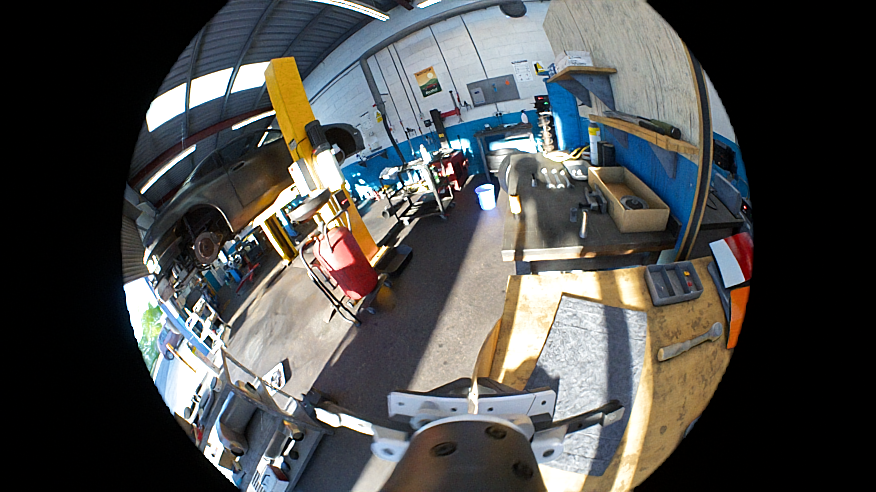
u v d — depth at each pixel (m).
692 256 0.683
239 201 1.348
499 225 2.242
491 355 0.302
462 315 1.438
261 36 0.996
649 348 0.182
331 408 0.077
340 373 1.243
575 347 0.283
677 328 0.156
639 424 0.084
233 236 2.058
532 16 1.520
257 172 1.521
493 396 0.081
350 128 2.797
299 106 1.402
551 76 0.766
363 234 2.322
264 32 0.963
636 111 0.345
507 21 1.776
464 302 1.535
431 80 3.027
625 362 0.198
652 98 0.219
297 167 1.533
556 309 0.375
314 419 0.805
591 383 0.210
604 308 0.311
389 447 0.053
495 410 0.073
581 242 0.435
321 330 1.715
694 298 0.153
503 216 2.370
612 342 0.246
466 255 2.008
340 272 1.503
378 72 3.128
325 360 1.379
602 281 0.368
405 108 3.564
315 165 1.702
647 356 0.174
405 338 1.412
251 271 3.927
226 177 1.161
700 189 0.147
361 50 2.794
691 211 0.194
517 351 0.336
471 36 2.207
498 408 0.073
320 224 1.443
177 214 0.617
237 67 1.203
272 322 2.053
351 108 3.854
